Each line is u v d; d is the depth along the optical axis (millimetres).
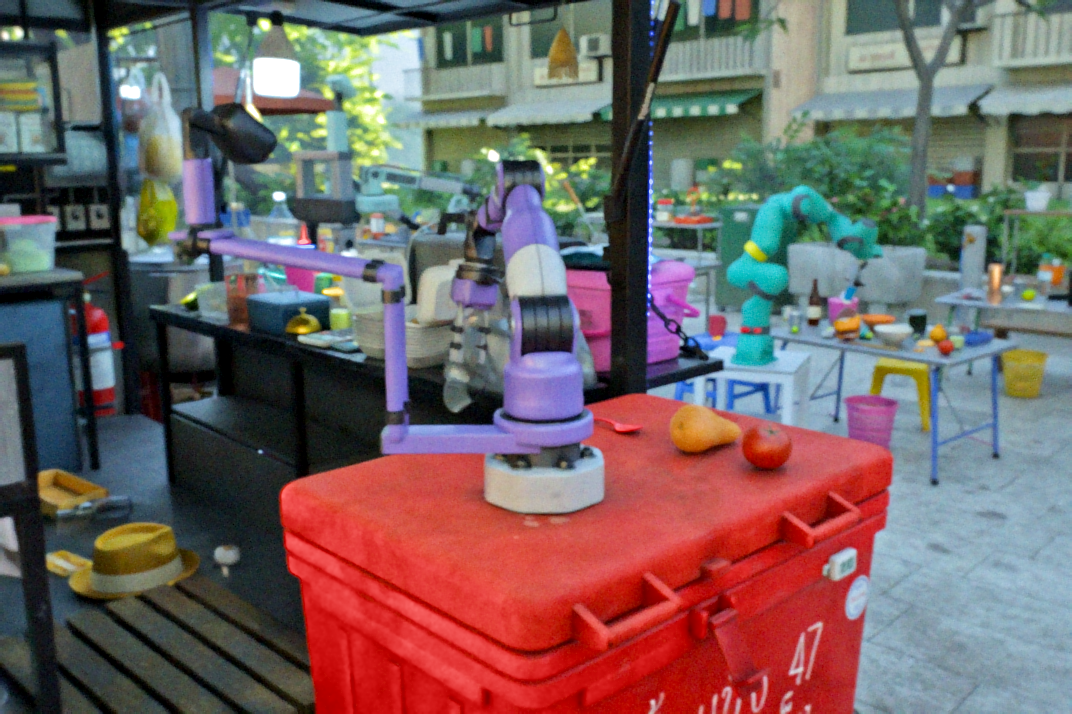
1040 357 5273
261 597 2207
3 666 1863
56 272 3041
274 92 2897
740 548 1139
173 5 2912
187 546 2502
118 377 3759
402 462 1340
